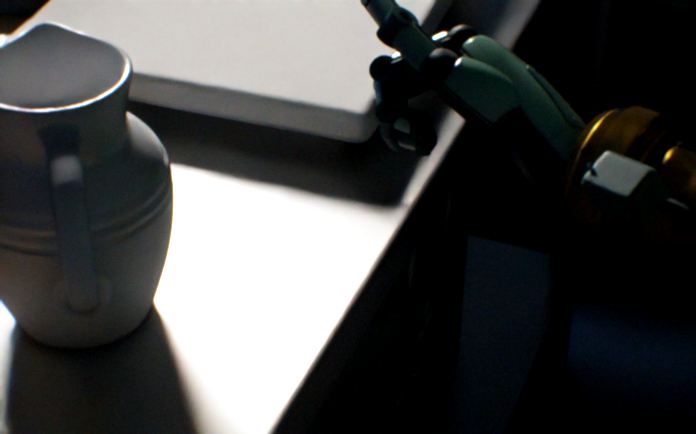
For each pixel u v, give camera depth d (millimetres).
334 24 898
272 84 834
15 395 660
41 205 620
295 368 676
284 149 840
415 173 818
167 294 724
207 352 686
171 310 713
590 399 1888
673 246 535
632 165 479
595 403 1882
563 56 2685
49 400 657
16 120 603
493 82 571
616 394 1897
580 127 569
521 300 1713
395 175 817
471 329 1667
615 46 2719
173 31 889
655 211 480
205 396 660
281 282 732
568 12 2800
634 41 2736
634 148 542
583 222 551
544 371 1870
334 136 820
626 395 1895
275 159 830
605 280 2105
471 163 2372
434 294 1441
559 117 568
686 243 530
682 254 538
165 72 845
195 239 764
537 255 1789
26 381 668
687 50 2706
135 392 662
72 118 605
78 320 663
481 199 2282
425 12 914
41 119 601
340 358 712
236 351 687
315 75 843
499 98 570
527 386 1603
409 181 811
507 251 1796
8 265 638
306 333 698
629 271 2124
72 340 678
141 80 845
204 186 806
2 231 628
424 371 1487
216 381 668
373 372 1328
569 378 1914
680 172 533
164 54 864
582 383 1915
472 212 2252
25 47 657
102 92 662
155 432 640
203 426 643
